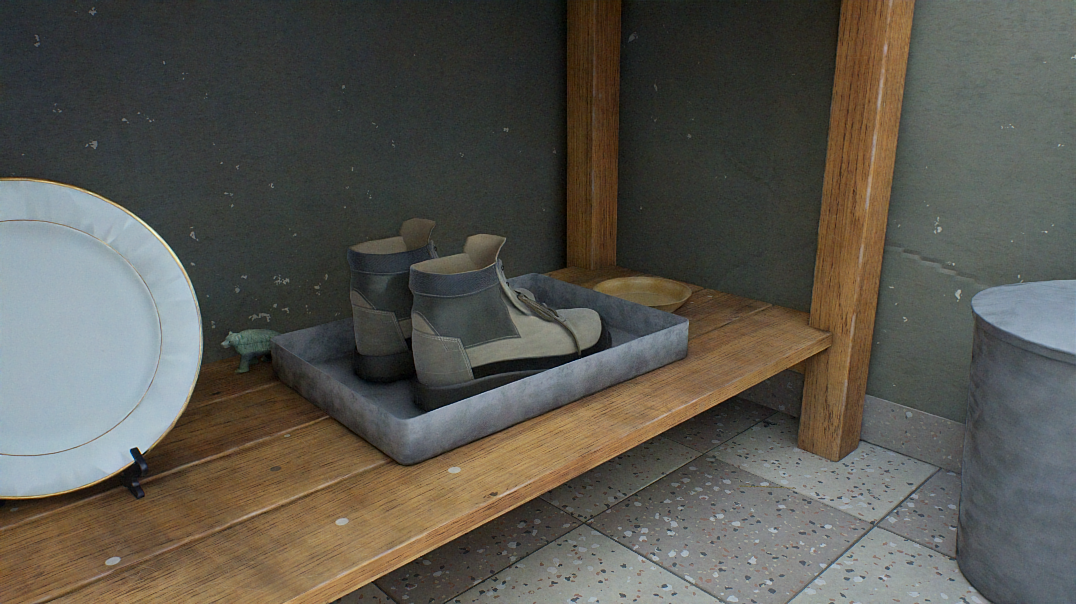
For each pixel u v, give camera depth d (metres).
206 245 1.024
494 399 0.793
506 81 1.301
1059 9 0.897
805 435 1.148
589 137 1.330
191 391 0.696
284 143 1.066
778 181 1.199
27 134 0.865
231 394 0.907
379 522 0.659
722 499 1.036
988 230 1.001
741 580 0.879
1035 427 0.750
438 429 0.754
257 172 1.050
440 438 0.758
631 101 1.371
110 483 0.723
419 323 0.816
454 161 1.264
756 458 1.138
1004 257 0.994
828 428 1.118
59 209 0.655
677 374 0.949
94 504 0.690
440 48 1.201
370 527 0.652
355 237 1.171
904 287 1.094
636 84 1.355
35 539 0.641
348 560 0.611
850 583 0.872
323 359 0.992
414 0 1.153
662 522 0.988
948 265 1.045
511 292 0.871
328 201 1.129
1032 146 0.945
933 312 1.073
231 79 1.001
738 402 1.317
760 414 1.273
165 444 0.794
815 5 1.099
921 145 1.037
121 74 0.915
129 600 0.569
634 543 0.947
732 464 1.123
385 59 1.142
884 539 0.949
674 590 0.864
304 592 0.576
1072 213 0.930
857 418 1.134
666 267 1.393
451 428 0.764
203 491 0.708
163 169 0.968
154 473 0.739
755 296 1.272
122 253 0.677
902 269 1.091
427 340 0.816
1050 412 0.734
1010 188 0.972
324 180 1.118
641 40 1.327
